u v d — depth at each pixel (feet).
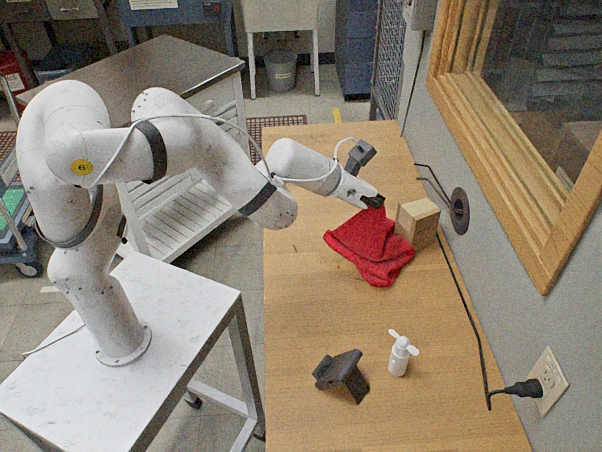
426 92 4.227
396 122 5.276
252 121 10.971
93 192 2.526
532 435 2.689
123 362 3.210
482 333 3.250
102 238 2.764
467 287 3.547
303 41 12.624
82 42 12.238
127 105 5.617
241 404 5.266
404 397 2.928
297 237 3.982
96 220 2.524
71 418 2.964
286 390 2.981
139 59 6.564
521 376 2.779
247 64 12.959
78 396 3.071
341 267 3.724
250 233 8.240
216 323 3.464
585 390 2.166
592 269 2.063
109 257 2.788
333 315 3.392
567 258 2.219
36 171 2.142
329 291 3.552
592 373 2.107
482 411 2.849
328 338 3.252
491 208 3.045
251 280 7.460
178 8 9.770
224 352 6.525
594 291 2.059
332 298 3.503
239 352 4.153
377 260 3.564
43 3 9.442
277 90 11.979
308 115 11.105
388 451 2.693
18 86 10.852
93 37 12.167
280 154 2.694
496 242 3.004
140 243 6.410
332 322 3.348
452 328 3.286
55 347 3.347
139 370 3.199
